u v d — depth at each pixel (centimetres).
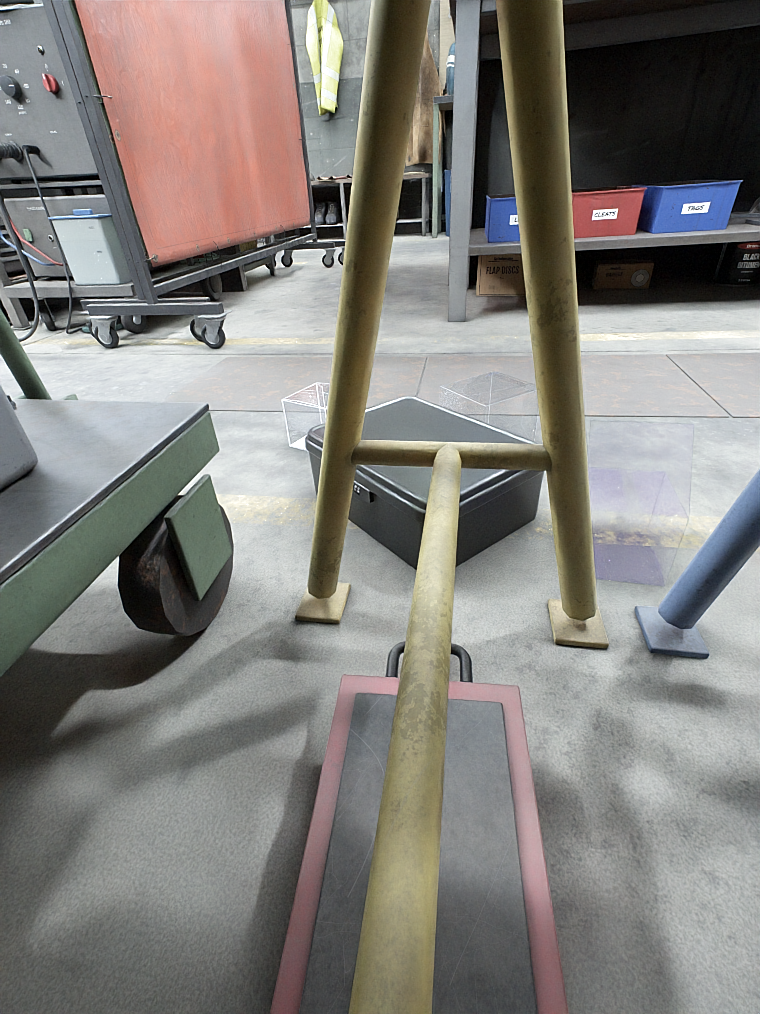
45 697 48.3
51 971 31.4
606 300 181.0
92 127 126.8
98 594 60.4
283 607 56.7
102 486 37.3
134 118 140.6
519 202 32.1
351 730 34.6
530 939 25.3
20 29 140.5
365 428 72.0
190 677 49.2
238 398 115.0
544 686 46.1
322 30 389.6
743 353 121.5
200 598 49.5
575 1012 28.6
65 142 153.6
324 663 49.7
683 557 60.3
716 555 43.5
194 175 169.5
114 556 38.6
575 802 37.6
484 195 203.4
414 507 55.1
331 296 218.9
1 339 52.1
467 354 135.4
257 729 44.0
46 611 32.6
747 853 34.5
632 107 182.0
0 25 140.8
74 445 43.8
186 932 32.5
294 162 262.2
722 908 32.1
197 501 48.1
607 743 41.3
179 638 53.6
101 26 127.4
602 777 39.1
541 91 28.2
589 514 44.0
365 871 27.6
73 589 34.8
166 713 45.9
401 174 32.5
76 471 39.6
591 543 45.7
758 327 140.2
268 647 51.8
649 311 163.4
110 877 35.3
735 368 113.2
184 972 30.9
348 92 417.2
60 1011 29.9
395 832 17.5
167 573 46.1
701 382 107.3
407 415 75.3
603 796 37.9
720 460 79.5
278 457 88.9
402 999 14.0
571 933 31.4
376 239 33.8
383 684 38.3
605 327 150.3
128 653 52.3
